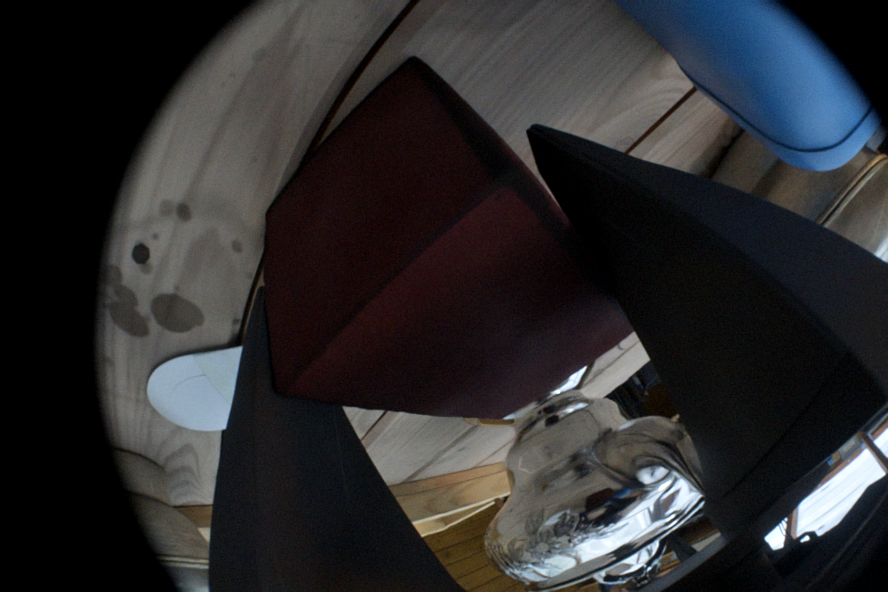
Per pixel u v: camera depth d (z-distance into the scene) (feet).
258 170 0.223
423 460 1.018
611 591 10.588
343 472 0.212
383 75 0.217
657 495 0.533
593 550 0.528
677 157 0.445
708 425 0.235
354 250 0.168
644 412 10.348
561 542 0.529
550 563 0.545
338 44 0.178
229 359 0.344
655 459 0.494
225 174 0.205
